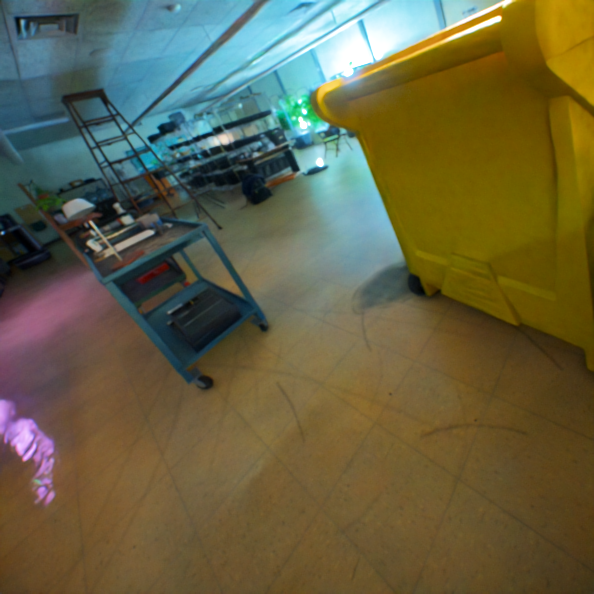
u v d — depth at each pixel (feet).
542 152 2.422
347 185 13.561
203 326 5.151
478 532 2.527
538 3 1.597
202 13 12.912
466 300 4.069
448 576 2.365
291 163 18.963
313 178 17.238
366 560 2.594
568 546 2.306
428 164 3.475
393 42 22.548
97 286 12.110
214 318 5.269
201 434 4.272
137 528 3.425
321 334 5.326
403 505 2.845
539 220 2.767
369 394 3.986
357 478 3.165
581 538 2.321
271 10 15.435
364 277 6.499
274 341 5.567
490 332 4.239
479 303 3.909
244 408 4.435
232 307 5.456
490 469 2.876
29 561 3.483
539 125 2.331
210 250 11.566
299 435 3.792
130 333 7.653
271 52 24.681
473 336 4.271
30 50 10.884
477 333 4.294
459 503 2.729
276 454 3.670
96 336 8.123
